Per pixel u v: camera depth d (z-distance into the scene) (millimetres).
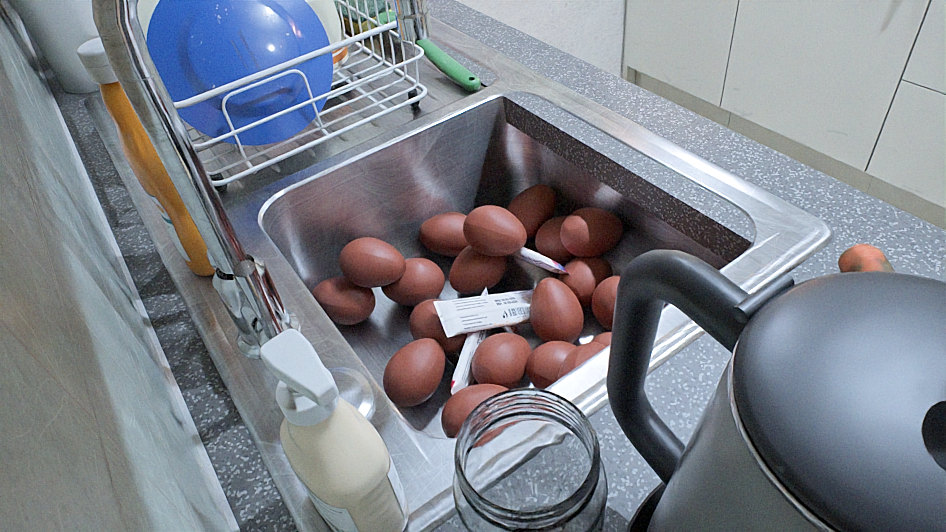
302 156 766
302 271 761
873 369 210
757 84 1952
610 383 369
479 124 819
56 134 732
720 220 599
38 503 167
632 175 671
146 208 708
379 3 993
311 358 312
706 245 626
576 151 735
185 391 521
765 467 202
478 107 806
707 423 249
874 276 244
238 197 718
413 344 678
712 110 2230
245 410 495
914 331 219
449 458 449
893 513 180
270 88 719
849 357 215
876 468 188
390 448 459
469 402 615
